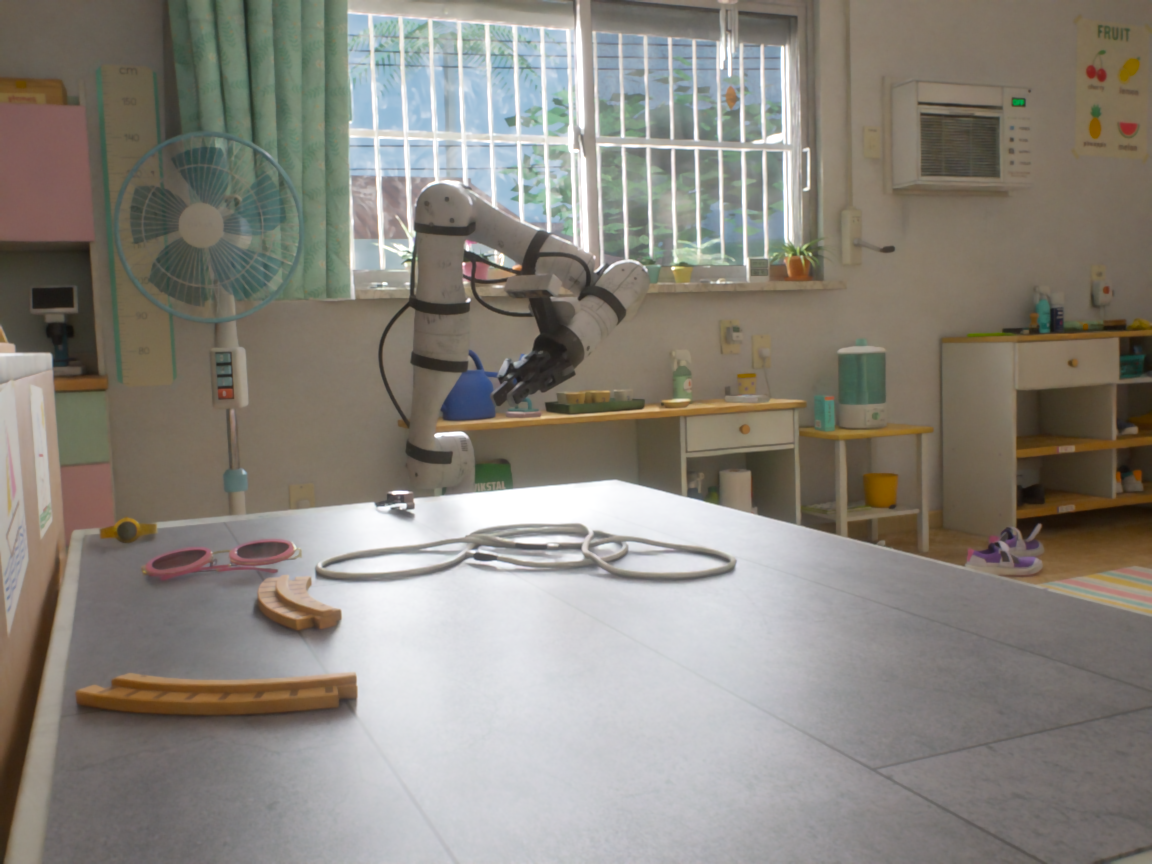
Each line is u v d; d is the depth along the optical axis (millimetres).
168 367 3189
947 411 4233
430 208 1732
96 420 2573
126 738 617
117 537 1242
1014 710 609
